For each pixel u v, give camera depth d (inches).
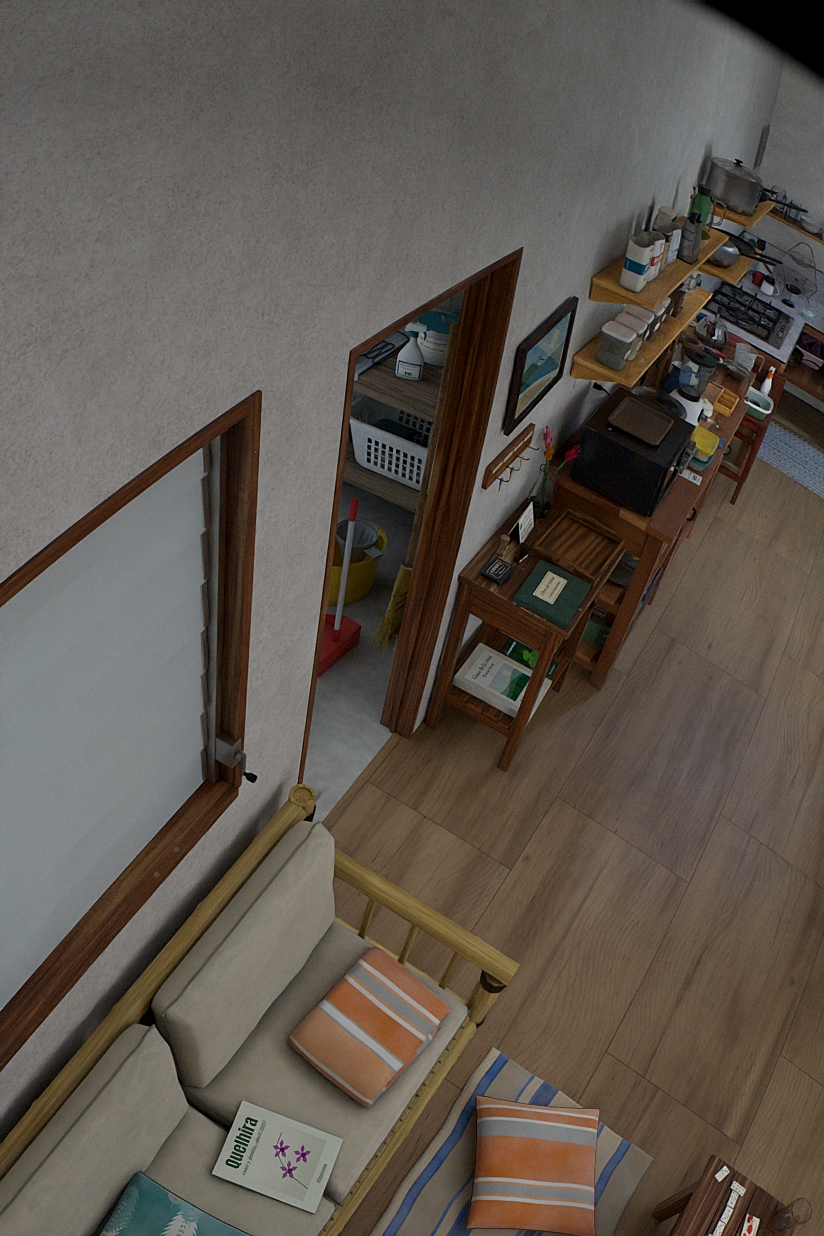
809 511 176.83
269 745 95.59
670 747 145.27
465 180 56.78
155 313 43.09
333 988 106.51
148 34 27.96
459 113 49.35
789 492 179.48
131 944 94.68
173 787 88.43
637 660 153.25
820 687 152.42
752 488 178.69
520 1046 124.60
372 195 49.66
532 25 46.06
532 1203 111.50
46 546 48.85
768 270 169.90
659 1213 112.36
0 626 53.72
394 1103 104.41
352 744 144.95
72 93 28.33
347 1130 103.32
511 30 44.98
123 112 31.07
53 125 29.15
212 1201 100.80
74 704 66.12
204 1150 102.72
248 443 58.40
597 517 124.73
